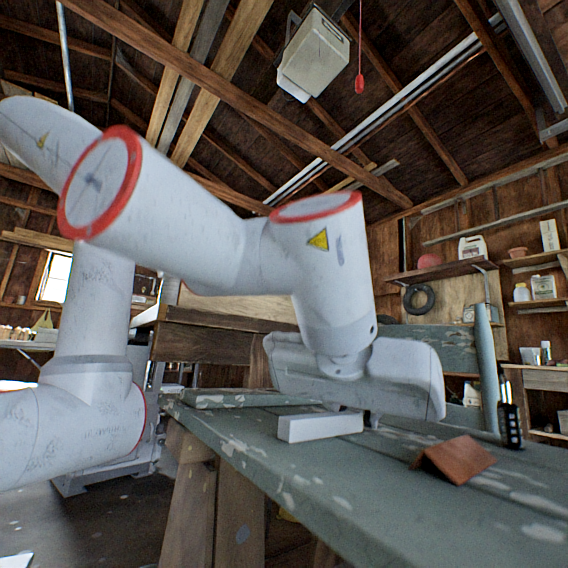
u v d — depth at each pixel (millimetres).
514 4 1187
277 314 794
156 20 2393
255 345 764
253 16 1566
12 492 1422
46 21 2398
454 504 172
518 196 2342
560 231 2009
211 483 340
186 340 662
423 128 2356
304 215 212
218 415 371
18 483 309
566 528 153
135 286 4150
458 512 162
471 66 1978
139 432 421
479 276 2373
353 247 223
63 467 342
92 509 1326
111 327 423
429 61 2030
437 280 2664
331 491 177
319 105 2545
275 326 783
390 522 147
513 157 2406
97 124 3645
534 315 2104
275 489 198
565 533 148
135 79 2857
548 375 1584
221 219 227
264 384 761
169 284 726
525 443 340
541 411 1833
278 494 194
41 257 3586
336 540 149
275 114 2158
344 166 2554
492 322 2097
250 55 2389
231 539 326
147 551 1078
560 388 1534
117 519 1264
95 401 375
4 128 329
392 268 3114
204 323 669
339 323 248
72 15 2391
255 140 3134
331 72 1473
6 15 2302
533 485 211
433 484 199
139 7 2338
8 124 319
